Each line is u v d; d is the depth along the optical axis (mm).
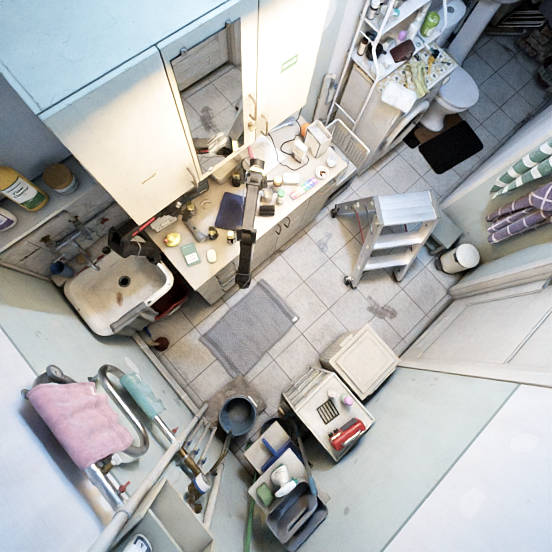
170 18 740
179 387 2306
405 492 1202
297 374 2506
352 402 1697
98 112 738
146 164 993
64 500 808
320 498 1434
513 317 1842
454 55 3118
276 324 2562
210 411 2355
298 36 1028
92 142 790
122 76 710
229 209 1783
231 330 2519
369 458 1566
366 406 2085
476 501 959
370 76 2066
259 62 993
